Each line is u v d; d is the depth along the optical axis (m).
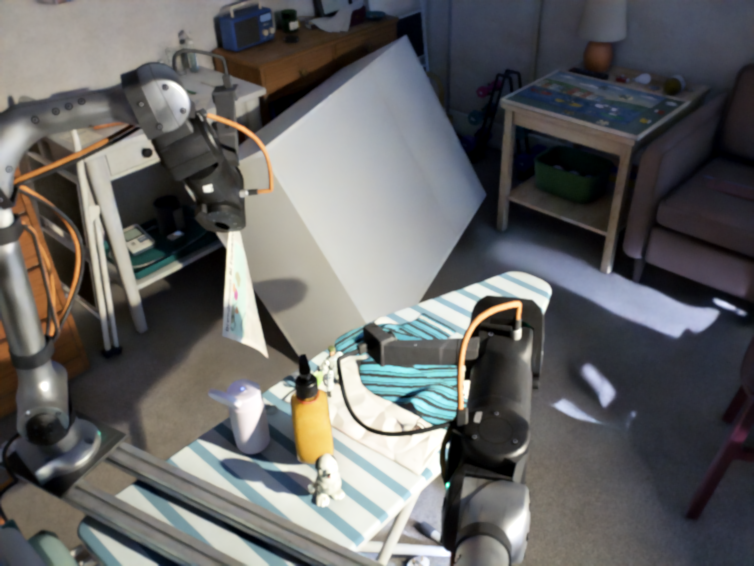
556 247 3.130
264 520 0.990
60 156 2.486
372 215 2.451
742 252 2.454
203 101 2.594
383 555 1.343
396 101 2.739
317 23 3.126
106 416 2.391
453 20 3.773
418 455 1.106
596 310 2.765
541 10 3.399
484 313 0.710
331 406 1.196
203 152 0.881
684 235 2.628
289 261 2.277
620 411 2.335
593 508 2.037
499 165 3.781
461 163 3.054
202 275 3.043
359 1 3.116
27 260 2.250
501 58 3.676
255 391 1.066
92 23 2.565
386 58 2.748
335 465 0.999
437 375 1.244
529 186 3.218
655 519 2.001
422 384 1.224
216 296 2.918
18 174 2.126
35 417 0.976
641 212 2.661
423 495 2.092
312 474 1.084
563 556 1.917
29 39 2.429
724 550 1.916
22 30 2.401
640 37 3.137
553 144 3.632
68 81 2.581
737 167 2.755
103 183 2.368
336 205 2.304
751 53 2.862
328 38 3.020
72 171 2.724
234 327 1.144
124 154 2.399
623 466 2.154
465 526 0.563
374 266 2.397
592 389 2.420
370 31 3.159
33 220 2.214
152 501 1.053
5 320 0.926
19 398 0.995
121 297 2.933
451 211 2.895
